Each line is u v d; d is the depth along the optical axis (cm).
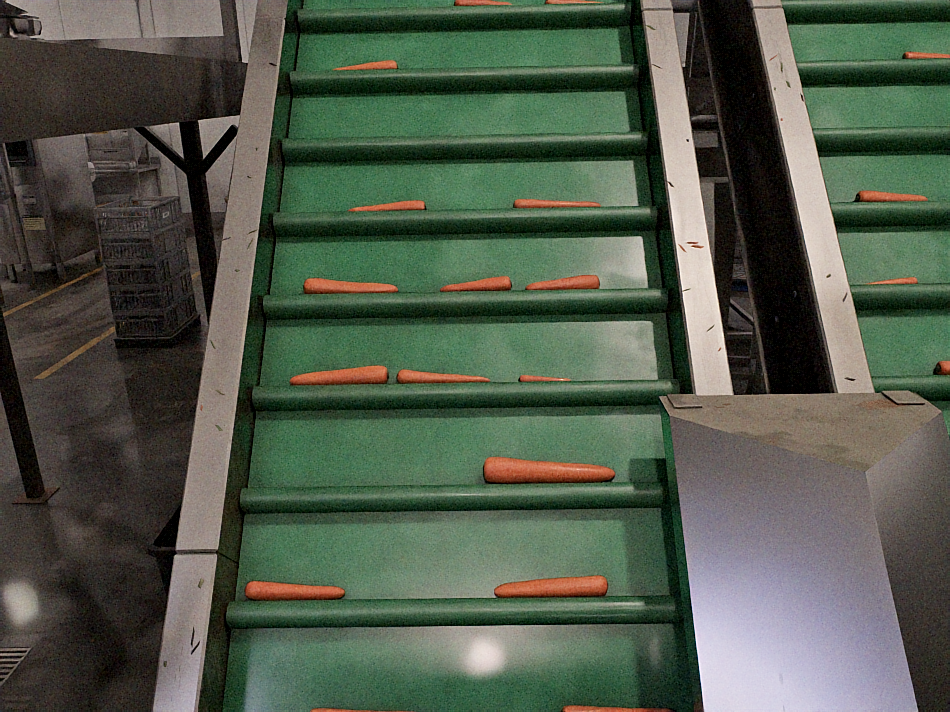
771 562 103.2
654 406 136.9
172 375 518.4
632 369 139.9
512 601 120.1
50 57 162.4
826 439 109.6
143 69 207.0
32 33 739.9
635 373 139.5
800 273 139.6
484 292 142.6
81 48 175.0
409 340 143.0
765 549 104.2
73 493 367.4
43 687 247.2
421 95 167.3
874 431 111.8
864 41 171.6
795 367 158.6
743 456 110.1
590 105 165.3
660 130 149.5
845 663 94.3
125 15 975.2
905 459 107.1
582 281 144.0
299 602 120.9
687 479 113.8
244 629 122.6
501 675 119.1
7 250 770.0
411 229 150.9
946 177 156.1
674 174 145.2
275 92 155.6
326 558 126.9
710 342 130.7
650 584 124.3
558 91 167.1
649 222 149.8
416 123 164.1
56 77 164.6
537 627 121.9
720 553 107.5
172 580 116.0
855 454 105.0
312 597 122.8
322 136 163.1
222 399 128.0
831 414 118.0
